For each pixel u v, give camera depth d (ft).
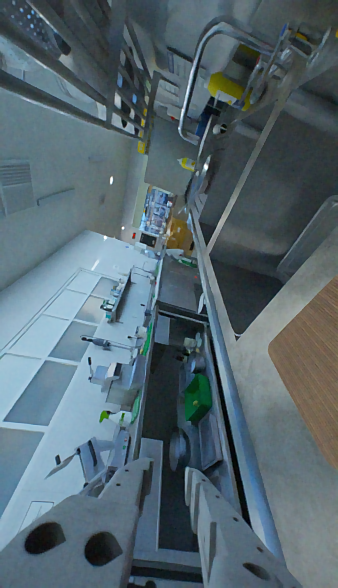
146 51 3.853
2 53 1.576
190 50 3.138
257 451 1.044
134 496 0.226
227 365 1.480
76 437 5.966
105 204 20.910
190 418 6.489
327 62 1.468
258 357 1.203
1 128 7.225
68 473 5.395
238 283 2.320
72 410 6.431
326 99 1.786
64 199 12.380
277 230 2.546
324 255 0.971
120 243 17.123
